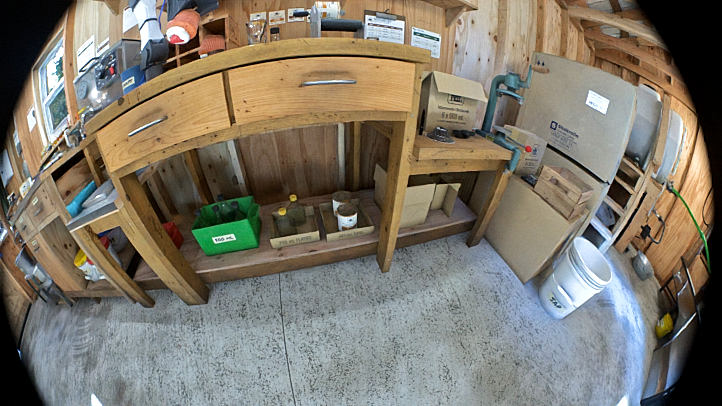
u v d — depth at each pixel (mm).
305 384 561
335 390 551
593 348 434
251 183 1188
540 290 784
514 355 577
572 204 541
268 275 925
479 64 995
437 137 614
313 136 1122
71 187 277
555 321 643
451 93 568
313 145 1159
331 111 424
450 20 665
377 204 1111
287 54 302
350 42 316
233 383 519
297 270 958
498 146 671
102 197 325
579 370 391
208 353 588
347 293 869
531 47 875
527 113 966
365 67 371
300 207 1102
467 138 678
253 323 728
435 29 737
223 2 406
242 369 570
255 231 843
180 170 951
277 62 315
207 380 499
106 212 315
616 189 1232
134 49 245
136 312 621
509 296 808
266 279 907
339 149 1137
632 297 505
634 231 697
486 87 1129
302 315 779
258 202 1290
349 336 717
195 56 427
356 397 533
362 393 544
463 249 1070
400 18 669
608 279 410
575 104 583
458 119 695
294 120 428
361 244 912
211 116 339
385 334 722
